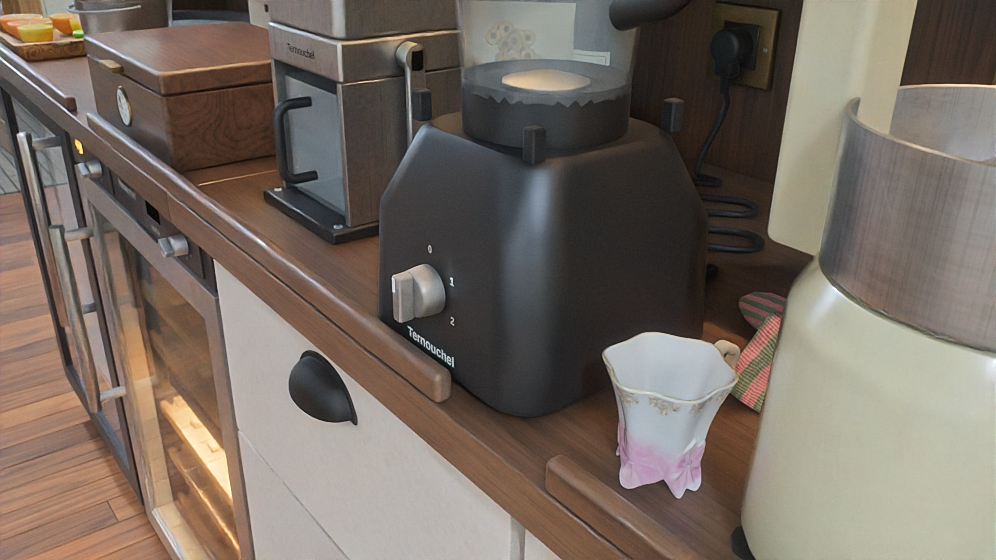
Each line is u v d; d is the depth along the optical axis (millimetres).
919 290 300
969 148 390
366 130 740
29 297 2701
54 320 1967
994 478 295
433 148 526
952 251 287
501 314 480
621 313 514
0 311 2612
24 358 2360
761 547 385
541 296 472
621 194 497
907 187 295
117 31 1230
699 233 538
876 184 308
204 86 920
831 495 338
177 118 914
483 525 562
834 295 338
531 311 474
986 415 290
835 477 335
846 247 329
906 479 312
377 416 654
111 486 1869
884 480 318
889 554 324
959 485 301
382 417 647
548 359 488
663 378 473
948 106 383
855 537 333
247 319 846
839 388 326
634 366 467
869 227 314
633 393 420
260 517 993
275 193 844
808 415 344
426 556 647
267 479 931
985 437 291
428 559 646
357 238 767
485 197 486
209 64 932
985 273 282
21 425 2073
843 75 355
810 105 370
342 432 720
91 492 1850
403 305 515
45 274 1909
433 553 636
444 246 510
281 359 796
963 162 277
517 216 471
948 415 296
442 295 517
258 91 960
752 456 407
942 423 298
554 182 471
